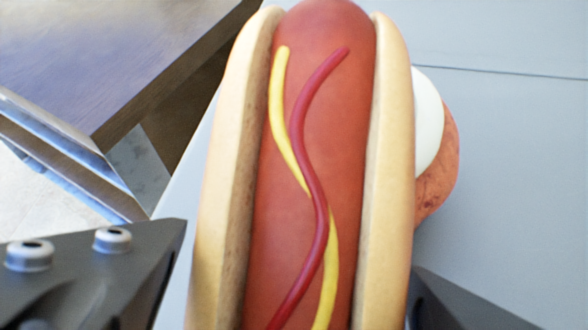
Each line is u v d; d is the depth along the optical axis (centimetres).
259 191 9.7
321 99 9.2
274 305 8.9
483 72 24.0
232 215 9.4
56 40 62.3
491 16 26.6
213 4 62.6
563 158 20.2
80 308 6.2
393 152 9.1
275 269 9.0
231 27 62.7
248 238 10.1
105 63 57.8
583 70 23.0
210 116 24.6
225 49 101.4
